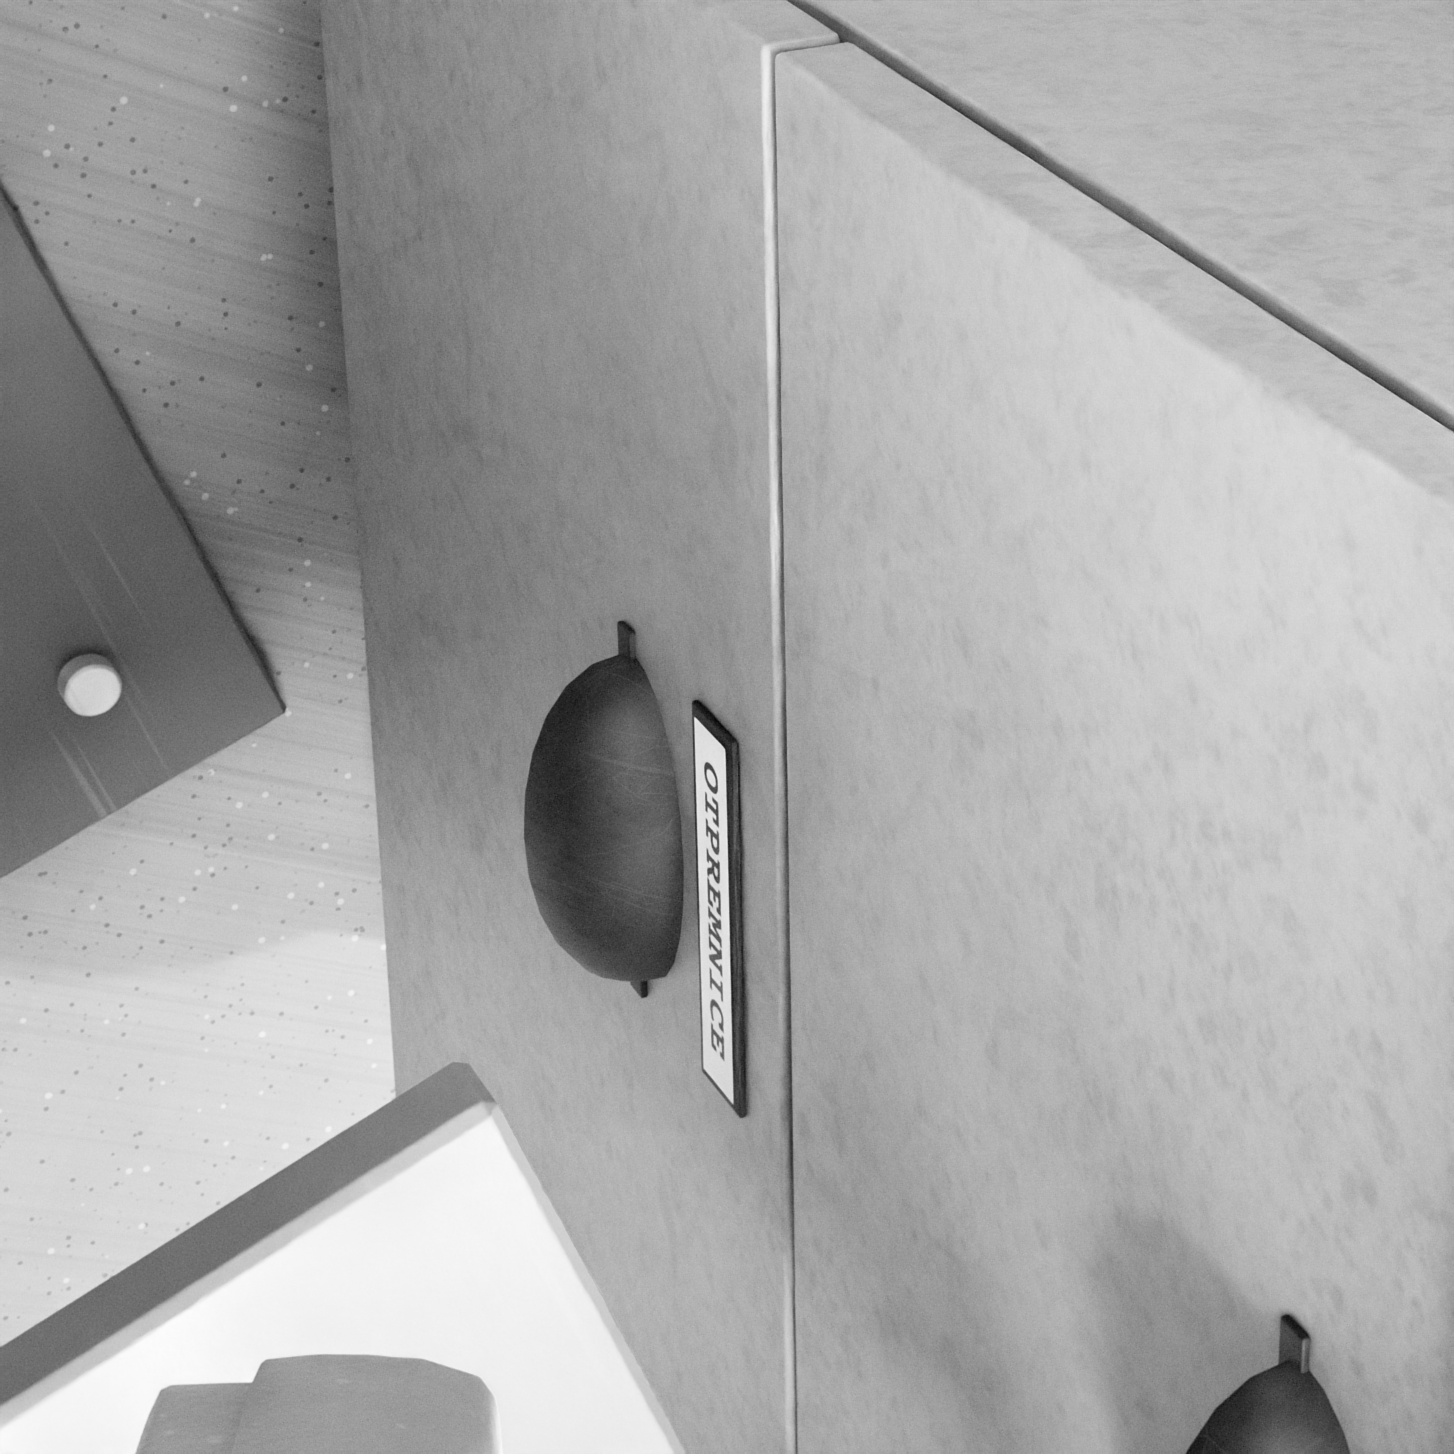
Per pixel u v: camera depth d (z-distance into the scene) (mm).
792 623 833
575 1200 1056
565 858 925
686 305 853
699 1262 971
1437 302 659
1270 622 641
